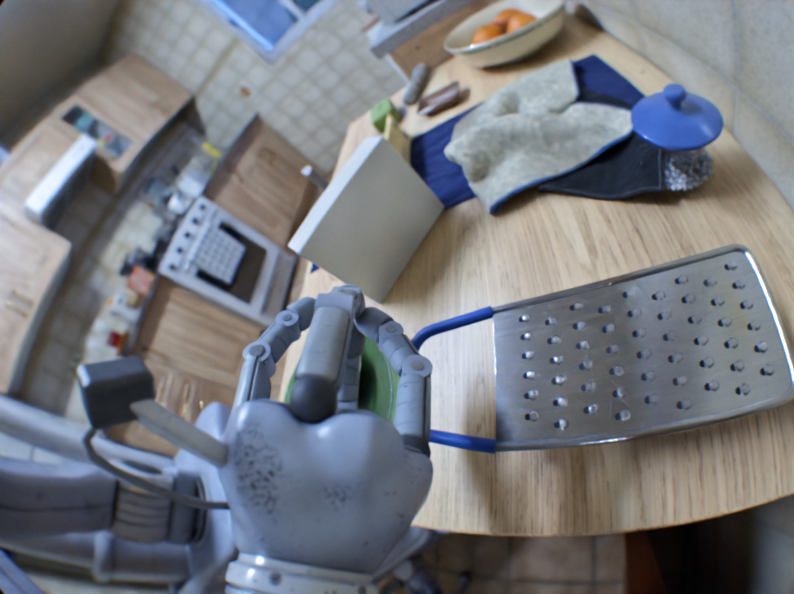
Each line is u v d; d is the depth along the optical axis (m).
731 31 0.102
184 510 0.364
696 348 0.116
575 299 0.174
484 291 0.290
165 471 0.391
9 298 0.815
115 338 1.348
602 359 0.149
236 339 1.737
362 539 0.086
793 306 0.108
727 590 0.191
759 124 0.128
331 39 1.734
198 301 1.588
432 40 0.596
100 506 0.233
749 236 0.145
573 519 0.158
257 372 0.159
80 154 1.136
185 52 1.660
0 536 0.080
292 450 0.095
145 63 1.606
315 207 0.309
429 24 0.561
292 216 2.377
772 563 0.112
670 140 0.154
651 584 0.145
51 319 1.170
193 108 2.125
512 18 0.384
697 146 0.141
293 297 2.118
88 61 1.363
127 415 0.074
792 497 0.118
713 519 0.329
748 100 0.128
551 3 0.384
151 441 1.150
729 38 0.109
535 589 0.593
